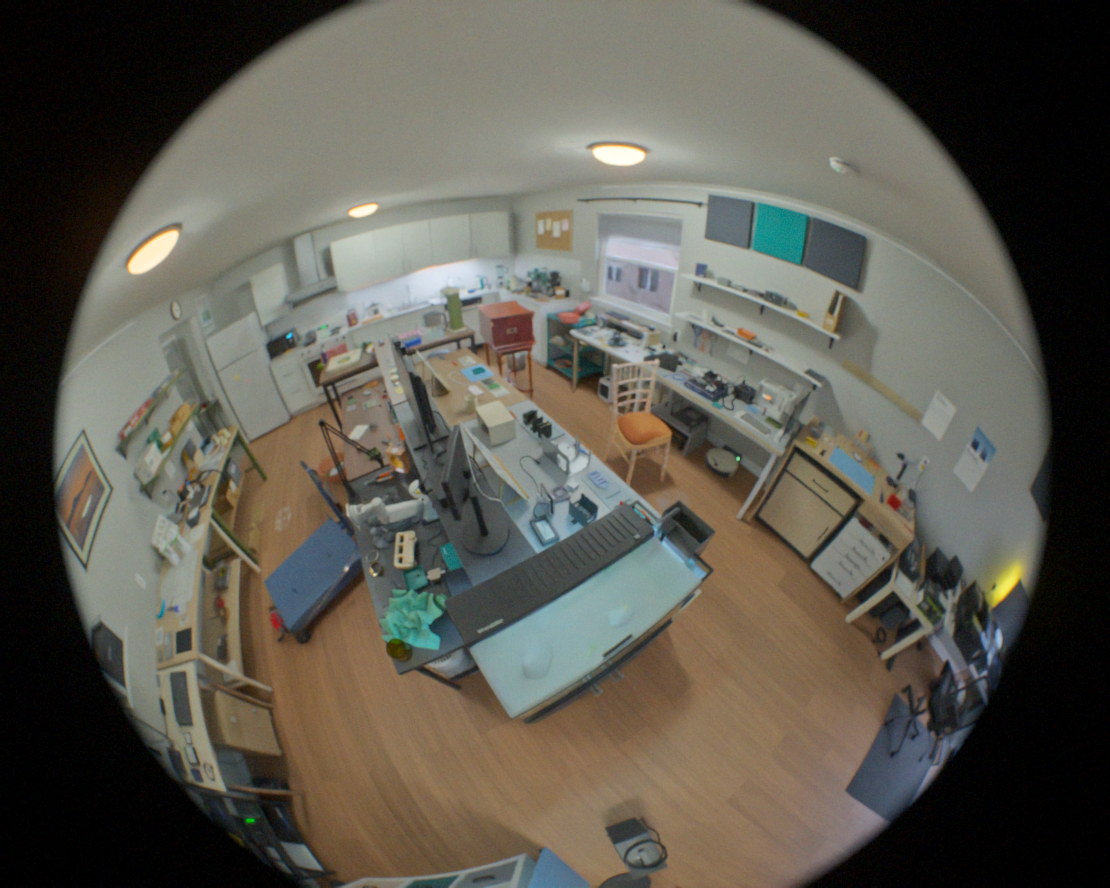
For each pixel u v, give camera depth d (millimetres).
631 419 2374
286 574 1601
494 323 2793
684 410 2833
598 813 808
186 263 705
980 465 559
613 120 768
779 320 1856
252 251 1803
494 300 4343
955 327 556
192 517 1101
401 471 1576
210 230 584
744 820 564
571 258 3554
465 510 970
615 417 2420
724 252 1965
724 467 2560
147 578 589
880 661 1032
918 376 985
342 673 1316
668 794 849
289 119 224
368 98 330
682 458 2784
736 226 1709
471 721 1228
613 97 542
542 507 1363
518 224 4114
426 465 1127
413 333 2855
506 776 991
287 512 2235
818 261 1317
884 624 1231
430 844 560
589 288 3545
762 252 1658
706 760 971
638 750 1090
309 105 215
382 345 2170
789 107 249
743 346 2245
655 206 2235
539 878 341
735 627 1580
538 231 3798
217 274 1741
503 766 1037
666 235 2357
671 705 1271
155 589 638
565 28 164
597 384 3810
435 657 892
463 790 898
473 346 2887
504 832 706
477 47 221
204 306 1877
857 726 742
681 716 1211
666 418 2832
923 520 1116
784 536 1964
